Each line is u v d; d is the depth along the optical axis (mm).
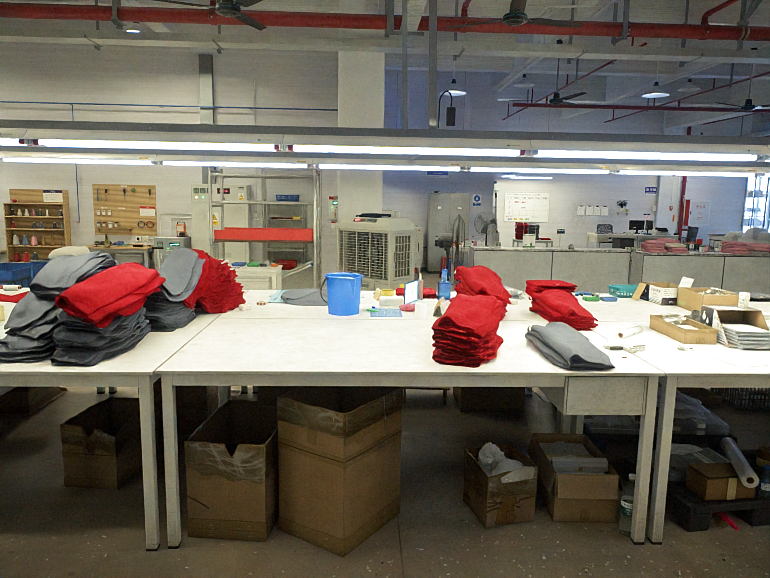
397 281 7466
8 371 2734
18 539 2998
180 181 9845
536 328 3340
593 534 3134
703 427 4105
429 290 5047
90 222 9882
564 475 3207
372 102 8001
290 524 3066
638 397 2926
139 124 2966
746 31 7349
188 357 3013
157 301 3562
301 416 2928
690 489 3325
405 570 2804
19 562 2813
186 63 9570
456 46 7699
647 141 3089
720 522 3229
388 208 13830
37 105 9569
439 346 3026
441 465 3907
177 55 9546
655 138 3088
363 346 3295
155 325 3526
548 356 3078
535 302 4284
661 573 2817
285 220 13548
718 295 4350
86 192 9806
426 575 2770
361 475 2947
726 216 18893
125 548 2938
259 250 10072
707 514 3166
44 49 9447
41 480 3610
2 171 9699
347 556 2904
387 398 3069
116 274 3169
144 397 2798
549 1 8070
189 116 9696
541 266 9925
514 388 4871
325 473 2890
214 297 4125
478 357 2950
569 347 2959
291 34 9573
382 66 7936
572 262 9937
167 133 2958
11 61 9453
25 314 3019
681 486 3368
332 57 9653
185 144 2977
